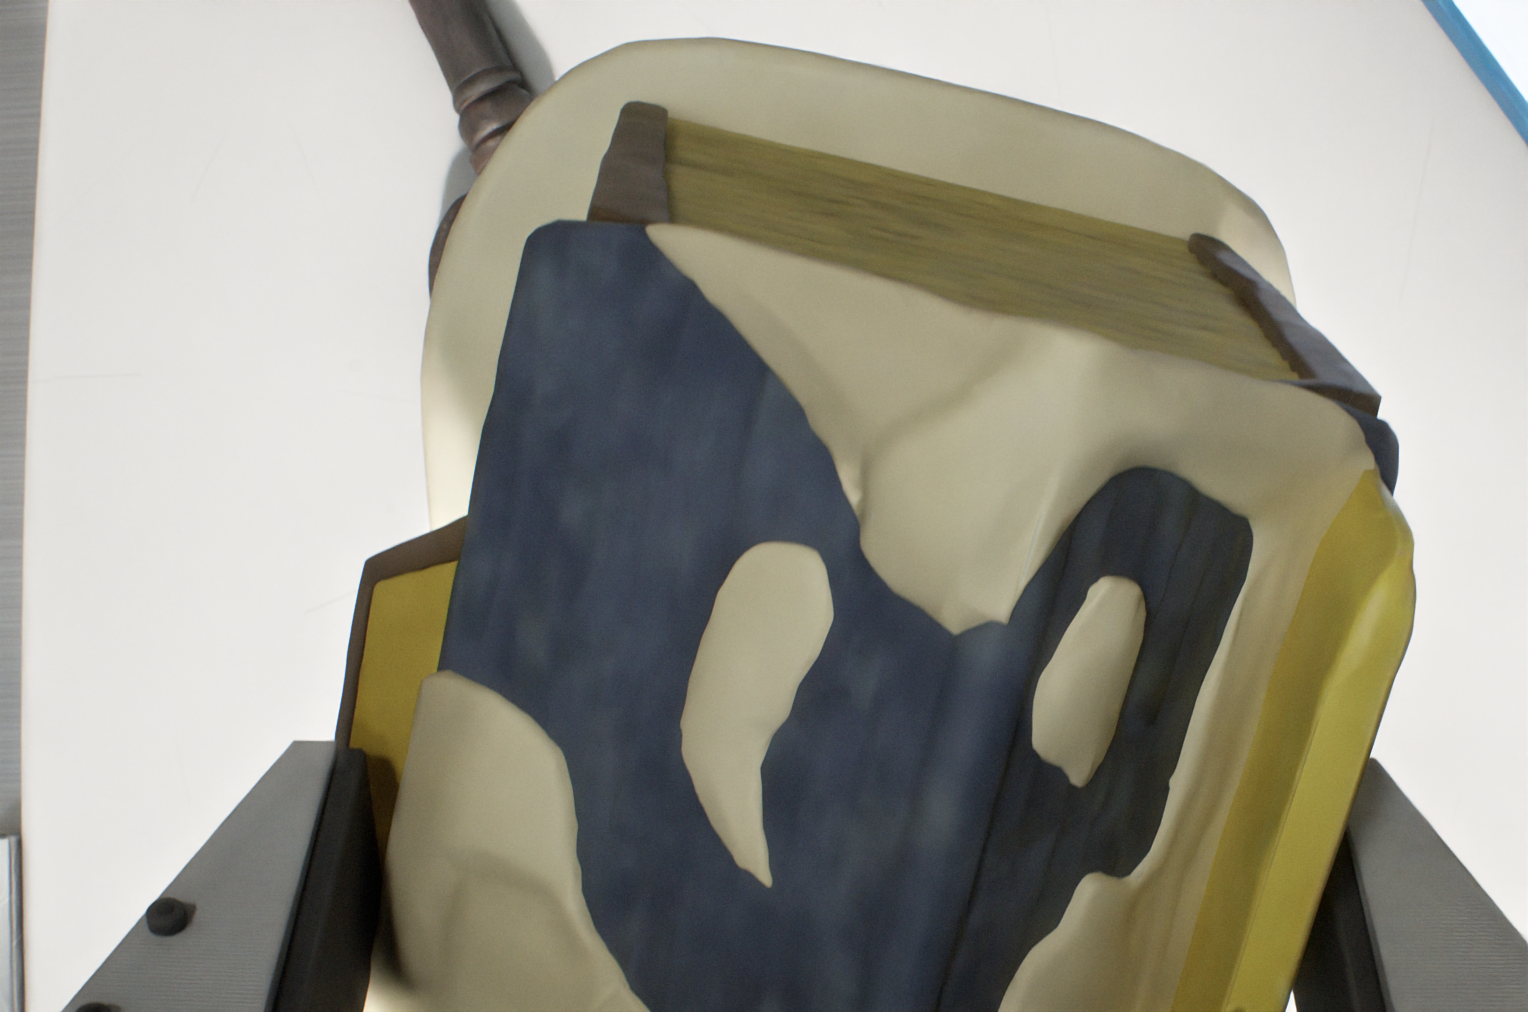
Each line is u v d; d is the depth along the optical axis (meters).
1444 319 0.384
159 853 0.366
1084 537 0.143
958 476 0.138
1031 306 0.173
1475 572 0.382
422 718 0.167
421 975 0.169
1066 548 0.142
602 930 0.162
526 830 0.162
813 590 0.148
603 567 0.157
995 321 0.139
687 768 0.156
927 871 0.147
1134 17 0.383
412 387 0.372
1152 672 0.154
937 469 0.139
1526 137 0.379
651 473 0.154
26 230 0.388
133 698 0.367
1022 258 0.190
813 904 0.152
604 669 0.159
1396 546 0.148
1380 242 0.383
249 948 0.153
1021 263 0.188
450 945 0.168
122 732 0.366
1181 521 0.150
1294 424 0.153
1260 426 0.149
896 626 0.146
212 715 0.367
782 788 0.152
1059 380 0.136
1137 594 0.148
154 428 0.369
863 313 0.142
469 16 0.365
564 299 0.156
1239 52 0.383
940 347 0.140
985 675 0.143
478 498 0.163
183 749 0.367
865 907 0.150
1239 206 0.222
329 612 0.369
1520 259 0.385
